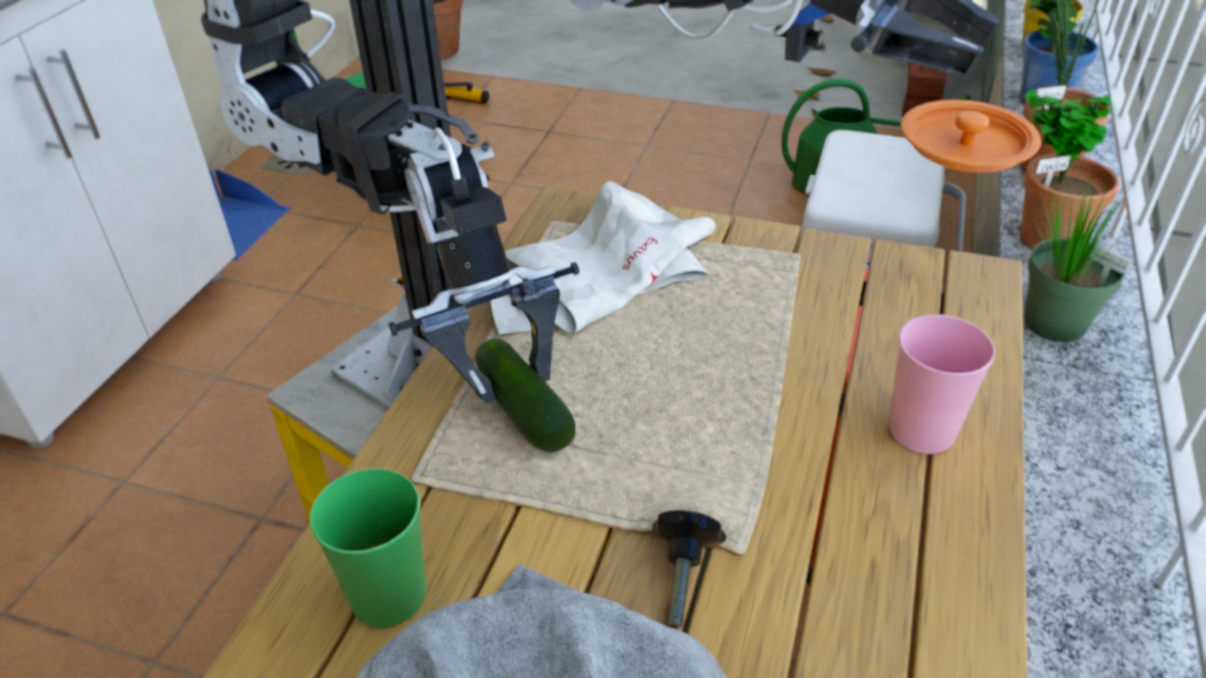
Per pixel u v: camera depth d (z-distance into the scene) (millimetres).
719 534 745
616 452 849
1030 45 1819
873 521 792
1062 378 1302
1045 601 1038
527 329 978
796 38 881
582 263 1052
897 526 787
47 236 1750
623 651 617
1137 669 976
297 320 2175
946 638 709
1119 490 1153
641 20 3432
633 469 834
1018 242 1544
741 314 993
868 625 718
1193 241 1155
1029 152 834
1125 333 1370
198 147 2086
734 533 772
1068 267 1286
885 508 802
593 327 980
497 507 809
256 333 2142
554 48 3264
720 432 866
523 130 2832
